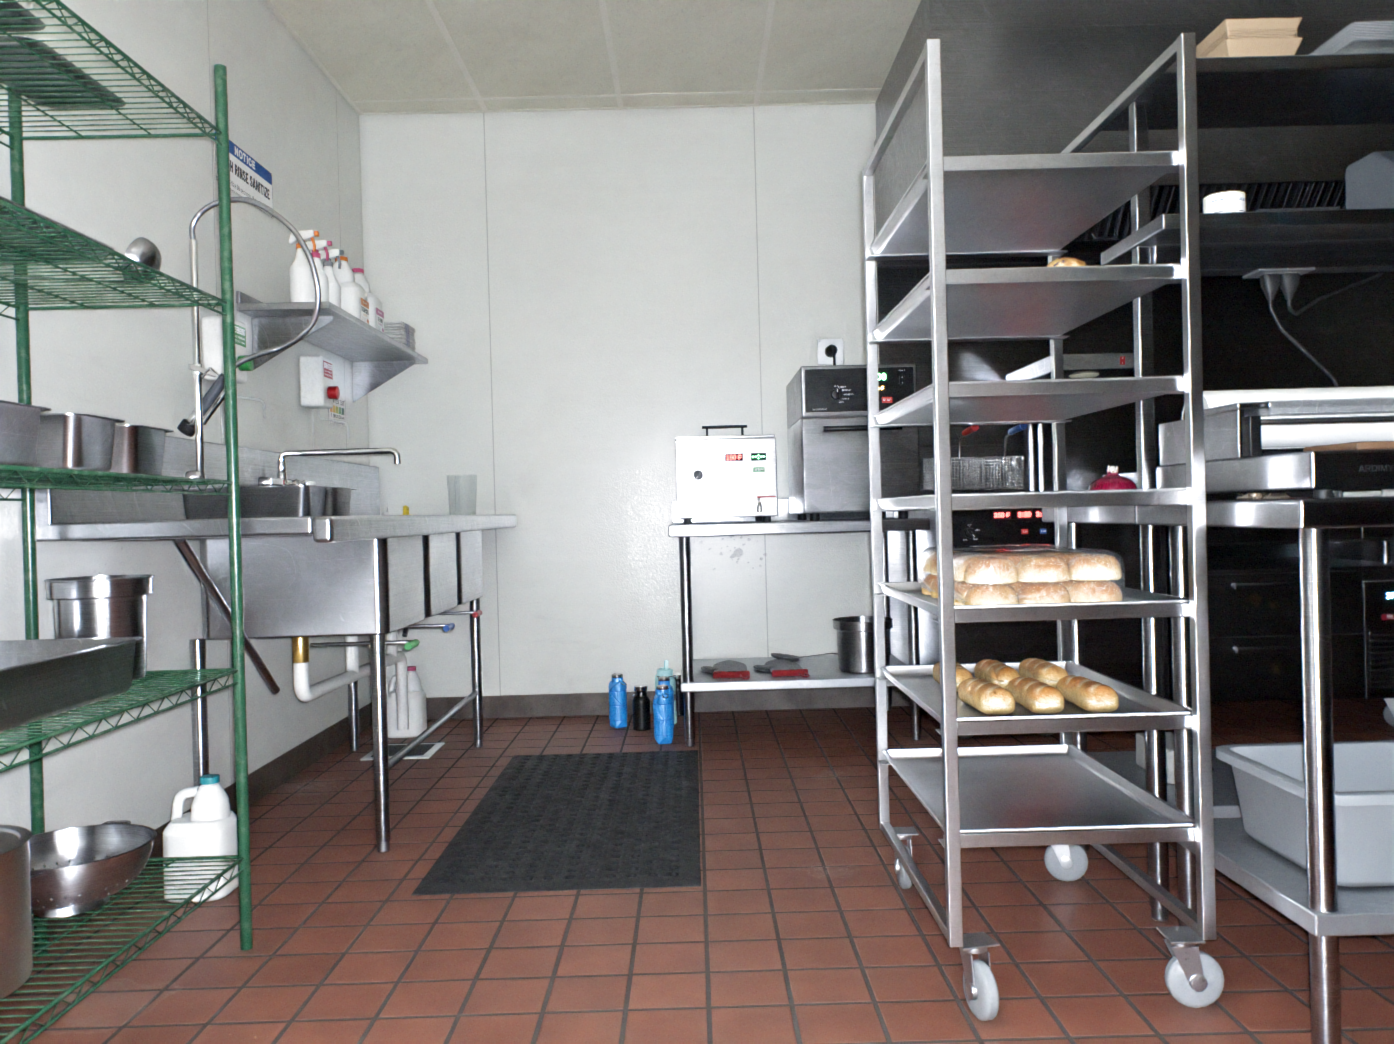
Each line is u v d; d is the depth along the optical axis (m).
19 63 1.942
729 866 2.763
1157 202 4.646
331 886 2.695
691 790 3.504
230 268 2.301
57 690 1.766
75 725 1.698
